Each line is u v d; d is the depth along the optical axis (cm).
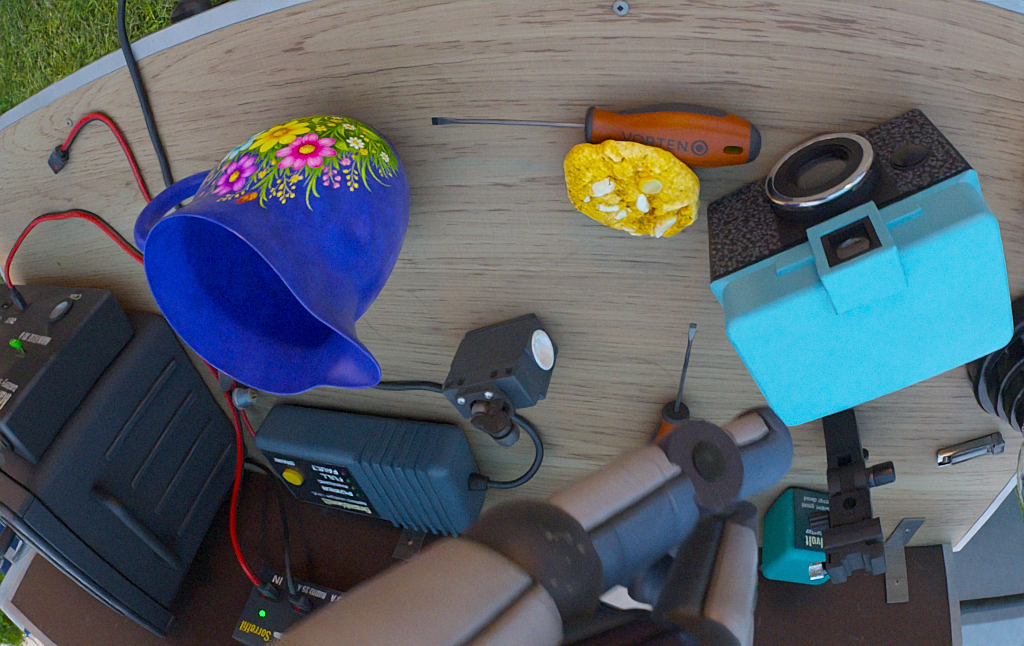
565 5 21.6
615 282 31.0
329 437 42.7
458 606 5.0
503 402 30.3
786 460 8.6
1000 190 20.6
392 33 24.0
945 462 33.1
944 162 16.5
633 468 7.3
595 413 38.7
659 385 35.5
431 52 24.4
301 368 24.2
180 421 45.9
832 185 18.9
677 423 34.0
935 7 16.5
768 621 40.6
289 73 26.4
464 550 5.9
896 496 37.8
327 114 27.7
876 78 19.8
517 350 31.7
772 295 19.1
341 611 5.0
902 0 17.0
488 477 43.2
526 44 23.2
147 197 34.2
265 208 19.5
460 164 28.2
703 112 21.8
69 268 44.0
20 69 112.8
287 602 43.4
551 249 30.5
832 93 20.9
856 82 20.2
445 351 37.9
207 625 45.2
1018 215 21.0
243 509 56.1
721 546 7.9
